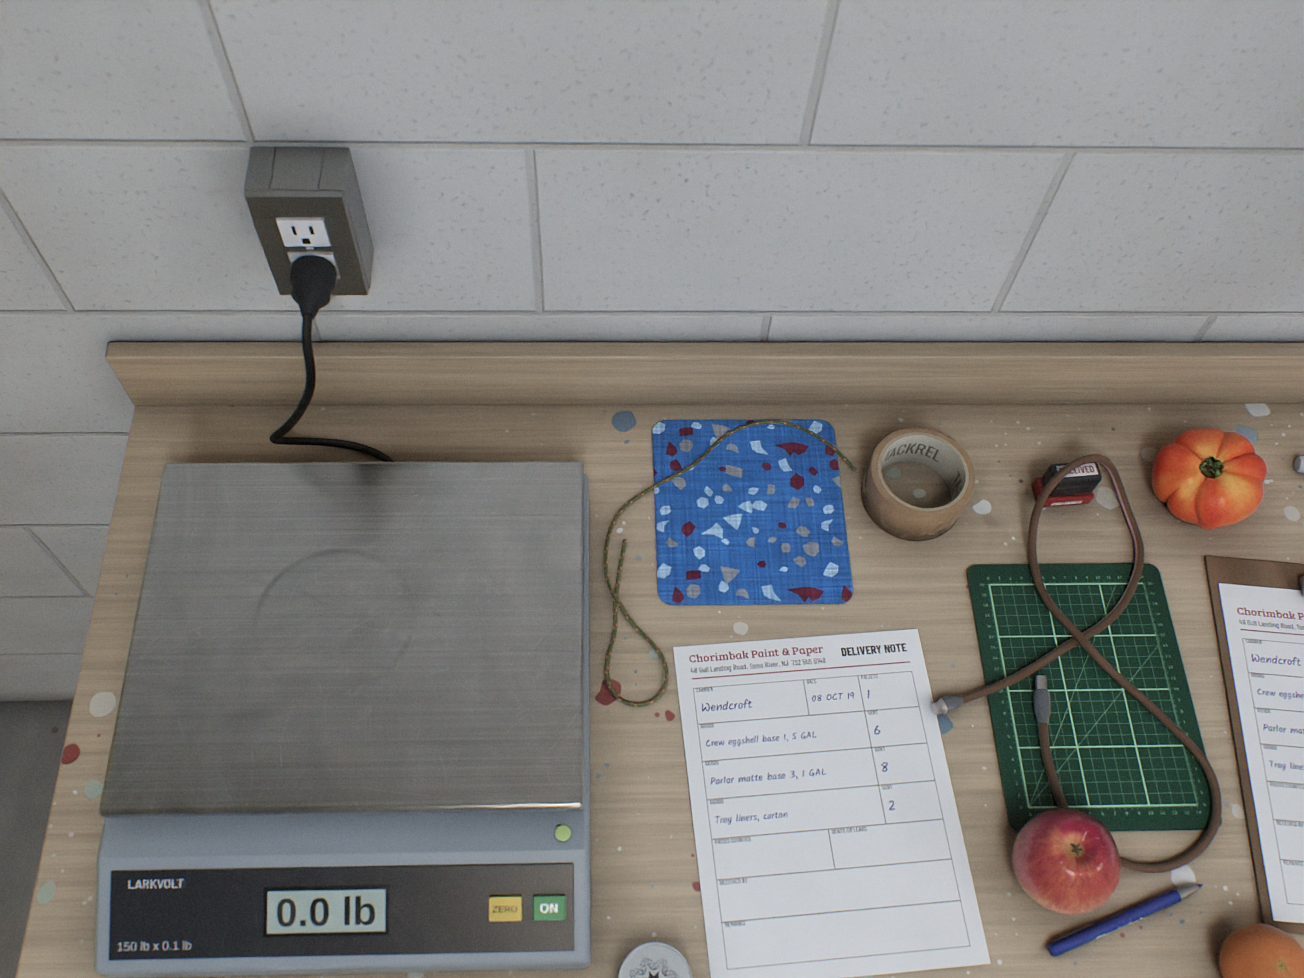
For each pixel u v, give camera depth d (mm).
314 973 906
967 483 1087
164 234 974
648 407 1171
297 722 916
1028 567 1099
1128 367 1135
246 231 973
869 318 1095
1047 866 912
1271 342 1135
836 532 1111
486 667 942
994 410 1183
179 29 799
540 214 964
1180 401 1189
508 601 969
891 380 1145
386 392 1142
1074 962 939
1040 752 1016
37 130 873
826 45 823
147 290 1035
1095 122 891
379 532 995
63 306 1052
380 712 922
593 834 974
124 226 964
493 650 949
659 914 946
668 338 1114
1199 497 1083
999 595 1085
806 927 944
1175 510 1107
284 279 952
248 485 1012
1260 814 996
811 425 1166
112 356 1083
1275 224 995
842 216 974
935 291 1062
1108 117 887
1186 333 1127
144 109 858
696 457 1145
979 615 1074
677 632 1060
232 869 887
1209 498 1078
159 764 897
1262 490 1087
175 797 886
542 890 895
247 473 1017
